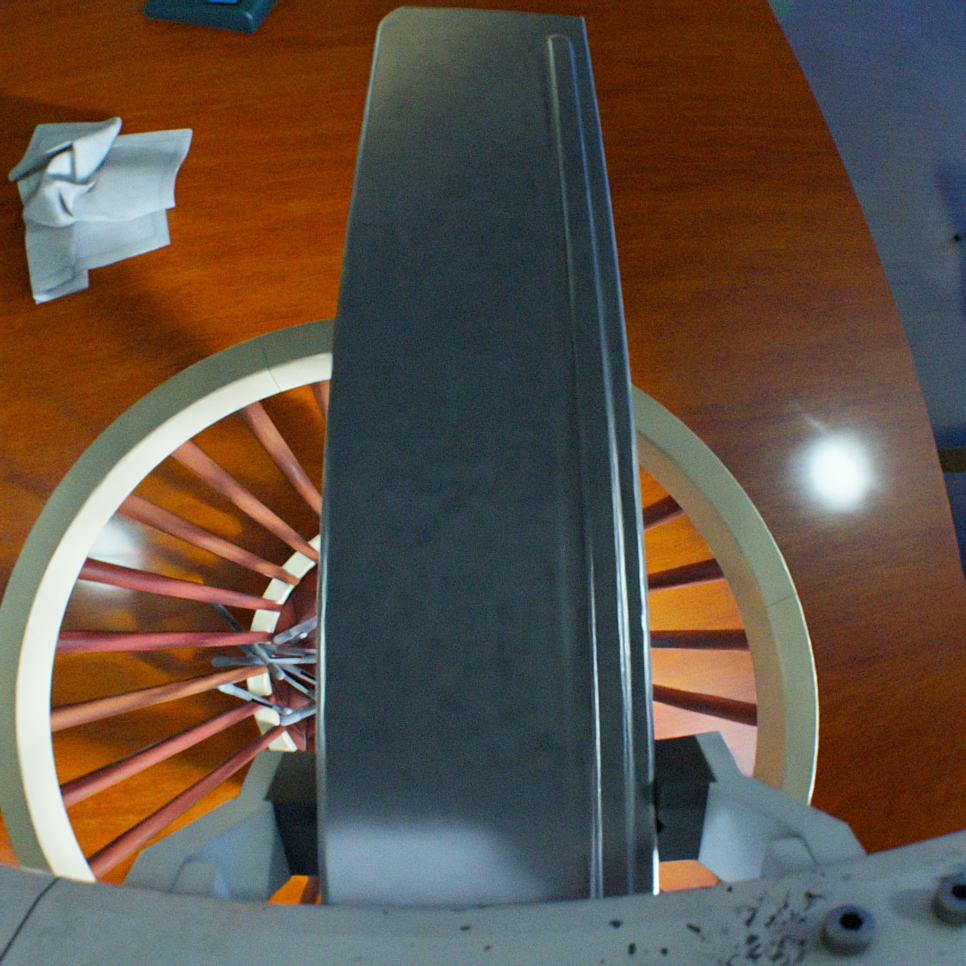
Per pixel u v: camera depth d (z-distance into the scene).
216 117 0.536
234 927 0.070
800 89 0.619
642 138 0.580
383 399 0.123
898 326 0.580
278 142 0.538
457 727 0.110
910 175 1.667
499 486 0.124
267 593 0.459
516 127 0.152
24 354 0.482
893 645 0.526
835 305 0.574
